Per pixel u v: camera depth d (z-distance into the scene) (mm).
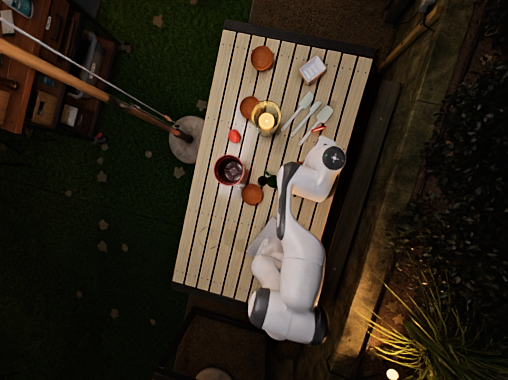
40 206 2221
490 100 872
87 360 2360
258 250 1226
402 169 1215
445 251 1000
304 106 1138
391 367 1352
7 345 2444
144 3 1901
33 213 2238
